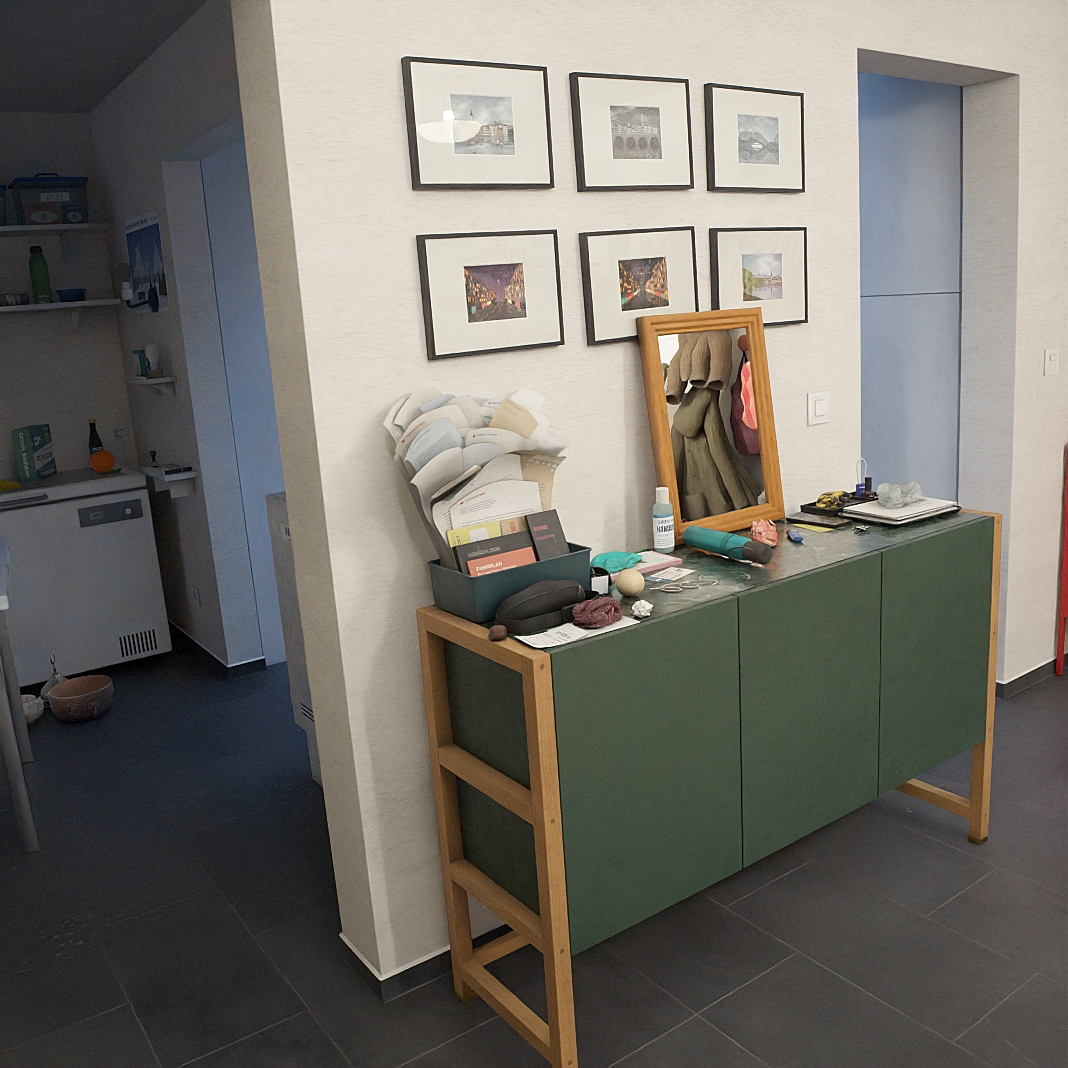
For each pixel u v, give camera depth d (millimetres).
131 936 2443
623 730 1789
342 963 2297
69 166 4494
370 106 1851
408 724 2093
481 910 2276
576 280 2176
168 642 4473
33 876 2743
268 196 1872
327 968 2282
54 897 2633
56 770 3420
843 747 2174
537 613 1809
